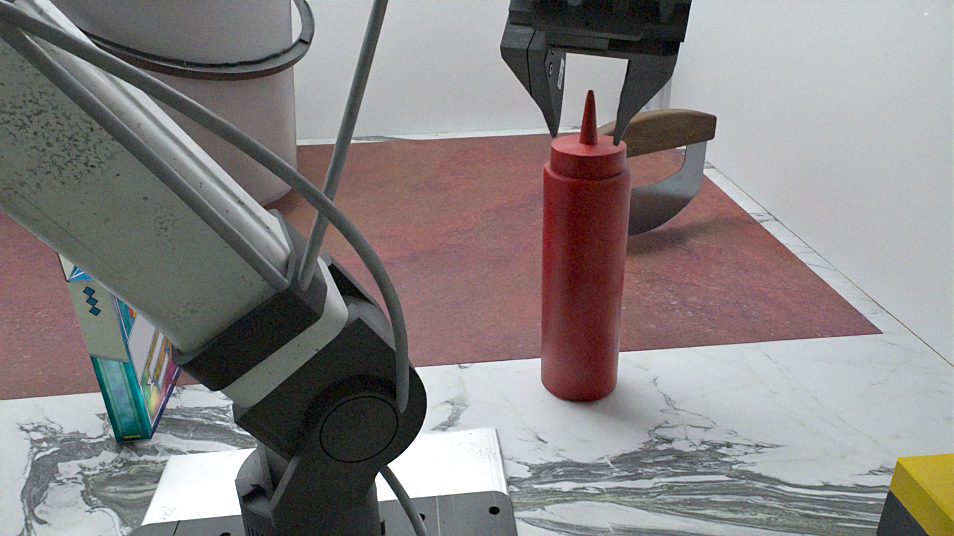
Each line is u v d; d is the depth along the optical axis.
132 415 0.474
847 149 0.651
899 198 0.587
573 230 0.454
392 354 0.297
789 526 0.409
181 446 0.478
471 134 1.086
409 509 0.326
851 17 0.636
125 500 0.437
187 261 0.260
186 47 0.715
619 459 0.459
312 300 0.268
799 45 0.720
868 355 0.556
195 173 0.253
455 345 0.576
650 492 0.433
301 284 0.266
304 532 0.321
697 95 0.977
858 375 0.533
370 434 0.299
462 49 1.046
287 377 0.283
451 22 1.028
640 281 0.665
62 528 0.420
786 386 0.523
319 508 0.305
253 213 0.275
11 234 0.786
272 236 0.279
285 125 0.839
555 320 0.489
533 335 0.587
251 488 0.328
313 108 1.061
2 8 0.199
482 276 0.680
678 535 0.405
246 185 0.813
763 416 0.494
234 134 0.215
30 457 0.473
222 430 0.492
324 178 0.926
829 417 0.492
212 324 0.270
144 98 0.256
